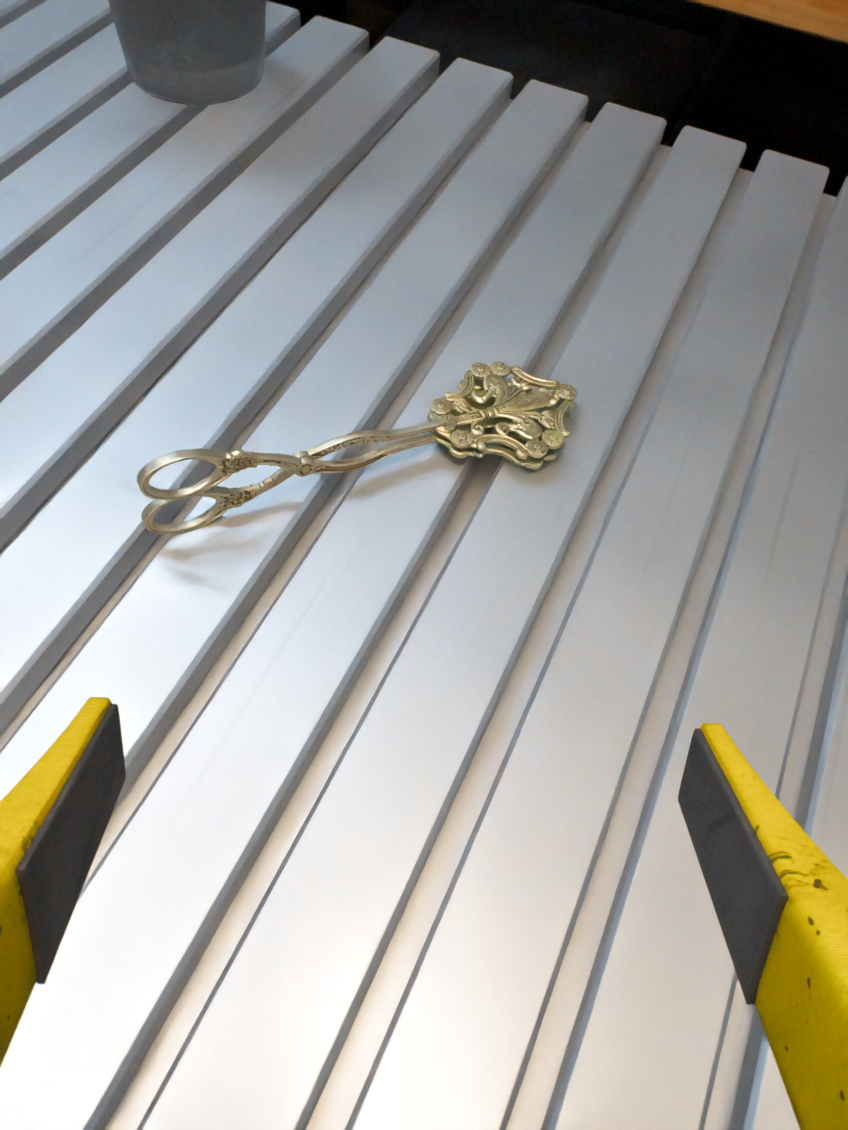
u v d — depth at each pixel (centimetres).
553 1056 21.3
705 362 33.8
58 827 11.9
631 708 25.3
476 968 21.2
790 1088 11.0
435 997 20.7
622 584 27.7
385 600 26.7
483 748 25.6
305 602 26.5
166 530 27.2
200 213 36.5
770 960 11.7
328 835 22.7
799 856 11.9
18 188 36.5
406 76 43.9
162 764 24.6
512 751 24.3
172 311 33.1
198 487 26.3
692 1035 20.7
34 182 36.9
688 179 40.7
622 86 113.3
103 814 13.9
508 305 34.8
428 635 26.2
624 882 22.7
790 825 12.5
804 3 48.0
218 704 24.4
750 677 26.2
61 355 31.4
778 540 29.2
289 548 28.6
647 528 29.1
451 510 30.0
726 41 90.8
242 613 26.9
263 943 21.1
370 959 21.1
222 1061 19.7
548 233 37.6
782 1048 11.3
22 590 26.0
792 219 39.5
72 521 27.5
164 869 21.9
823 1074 10.2
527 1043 20.3
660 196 39.8
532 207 40.6
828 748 25.1
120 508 27.9
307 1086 19.5
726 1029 21.9
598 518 30.7
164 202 36.8
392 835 22.8
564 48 117.7
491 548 28.1
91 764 13.2
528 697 26.6
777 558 28.8
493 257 38.4
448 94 43.2
